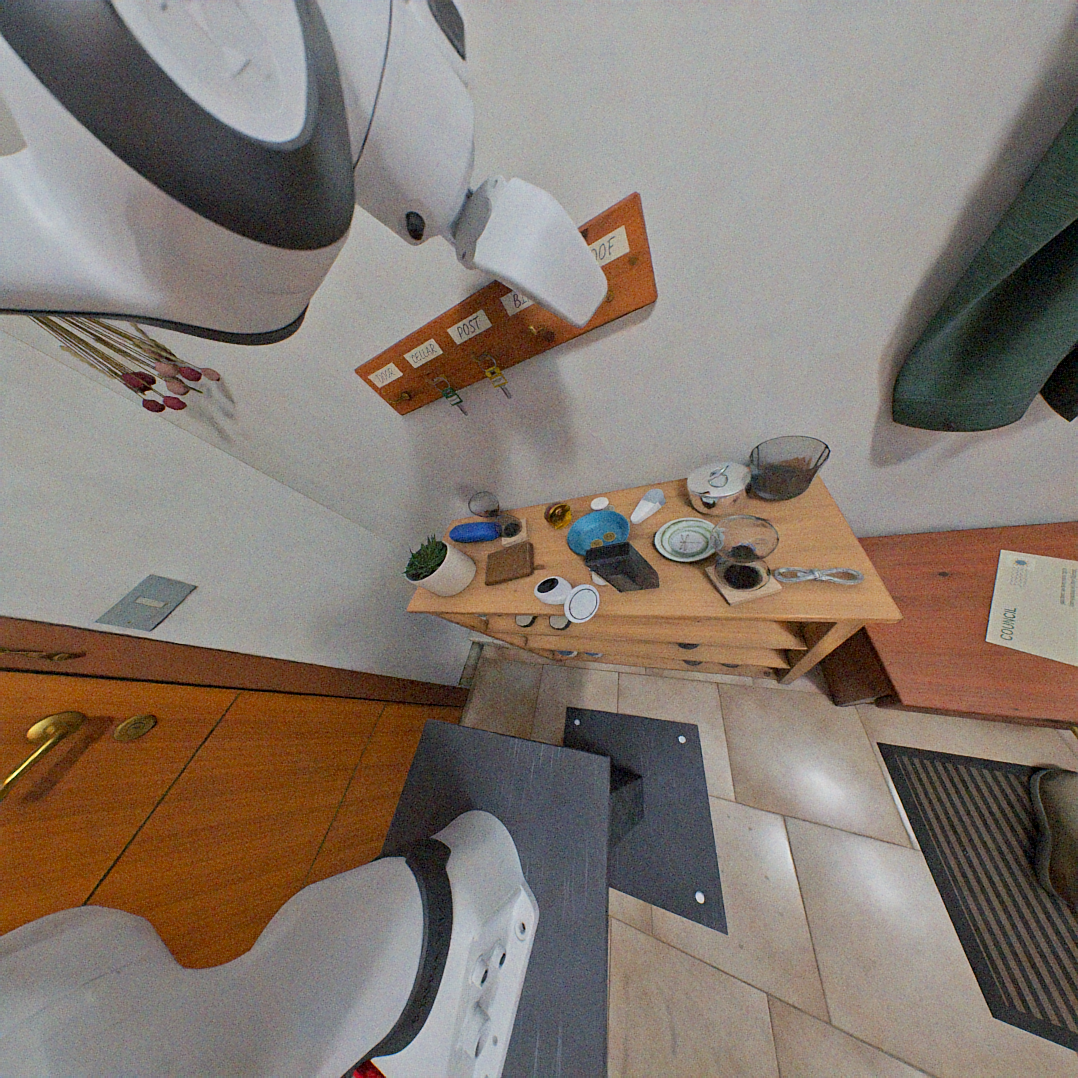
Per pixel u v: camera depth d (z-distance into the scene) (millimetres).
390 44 132
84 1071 122
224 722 675
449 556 604
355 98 137
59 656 508
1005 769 649
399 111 145
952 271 295
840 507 609
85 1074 121
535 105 247
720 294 337
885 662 521
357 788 887
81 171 104
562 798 377
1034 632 470
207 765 644
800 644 531
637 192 276
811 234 287
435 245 336
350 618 958
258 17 96
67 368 578
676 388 441
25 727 485
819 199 268
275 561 813
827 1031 561
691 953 676
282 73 102
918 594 559
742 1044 587
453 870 307
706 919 687
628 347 401
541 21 216
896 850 647
